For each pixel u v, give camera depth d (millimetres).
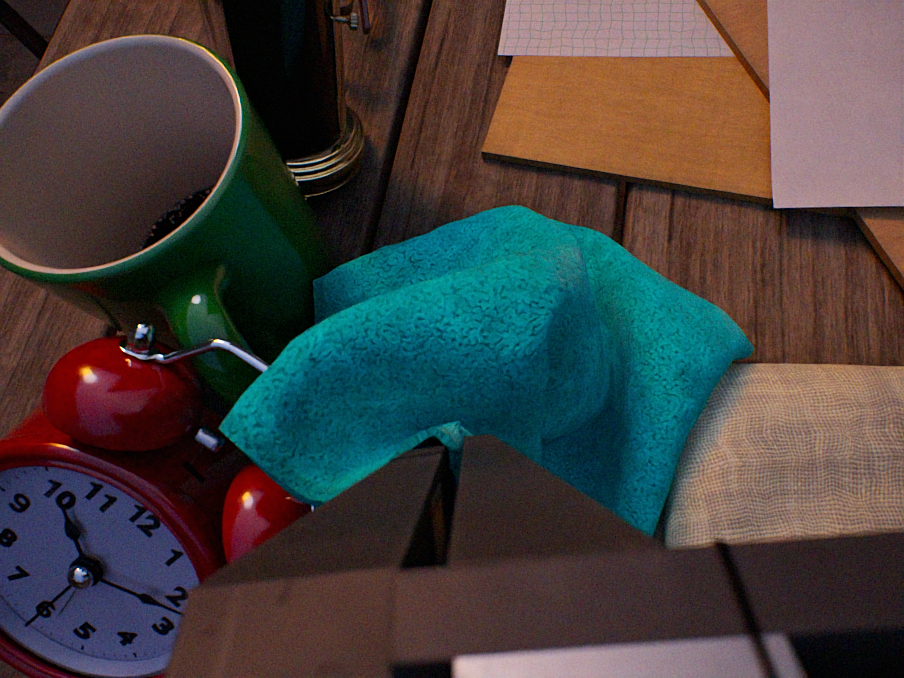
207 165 231
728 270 231
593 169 250
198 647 51
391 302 150
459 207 257
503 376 150
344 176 256
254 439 134
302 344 144
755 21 260
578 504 71
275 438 138
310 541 67
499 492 82
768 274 228
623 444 192
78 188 205
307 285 213
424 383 153
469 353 149
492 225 212
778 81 248
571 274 160
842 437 185
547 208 251
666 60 264
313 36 208
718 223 238
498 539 60
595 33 275
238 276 178
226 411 238
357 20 212
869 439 185
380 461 149
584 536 59
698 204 242
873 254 225
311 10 201
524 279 150
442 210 258
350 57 296
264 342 213
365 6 288
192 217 154
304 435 144
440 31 294
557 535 60
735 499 178
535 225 200
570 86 266
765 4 262
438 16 298
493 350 148
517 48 278
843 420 187
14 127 180
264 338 210
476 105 275
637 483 180
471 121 272
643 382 186
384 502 83
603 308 215
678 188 245
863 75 243
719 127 249
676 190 246
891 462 183
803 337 218
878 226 220
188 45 177
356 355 146
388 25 300
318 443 147
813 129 238
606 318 215
